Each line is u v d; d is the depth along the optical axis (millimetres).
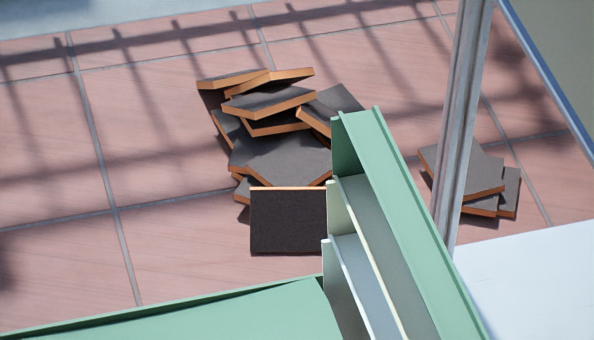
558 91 1541
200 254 2393
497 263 2095
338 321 1676
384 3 2838
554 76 1529
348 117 1444
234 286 2350
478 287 2064
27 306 2309
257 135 2470
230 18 2793
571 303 2050
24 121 2587
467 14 1782
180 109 2621
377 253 1433
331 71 2702
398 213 1353
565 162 2563
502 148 2581
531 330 2016
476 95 1876
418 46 2756
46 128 2577
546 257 2106
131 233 2419
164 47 2731
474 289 2061
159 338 1551
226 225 2438
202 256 2391
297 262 2389
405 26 2794
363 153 1409
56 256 2380
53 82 2657
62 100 2626
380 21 2801
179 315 1590
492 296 2054
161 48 2729
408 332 1364
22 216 2436
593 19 1420
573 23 1464
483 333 1249
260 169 2428
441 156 1964
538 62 1577
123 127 2585
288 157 2449
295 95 2476
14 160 2522
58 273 2356
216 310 1591
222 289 2345
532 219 2470
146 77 2674
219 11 2806
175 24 2776
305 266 2384
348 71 2703
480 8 1789
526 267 2092
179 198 2477
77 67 2688
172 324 1575
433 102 2655
